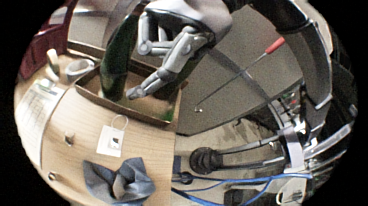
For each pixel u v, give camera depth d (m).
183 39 0.057
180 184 0.662
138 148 0.192
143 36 0.063
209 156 0.976
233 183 0.891
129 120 0.228
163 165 0.190
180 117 0.722
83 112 0.156
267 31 0.179
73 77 0.149
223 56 0.313
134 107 0.257
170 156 0.219
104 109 0.201
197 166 0.892
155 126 0.260
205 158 0.930
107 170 0.103
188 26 0.052
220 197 0.618
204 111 0.639
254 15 0.139
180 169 0.816
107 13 0.120
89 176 0.062
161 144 0.232
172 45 0.063
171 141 0.254
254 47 0.256
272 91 0.440
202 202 0.117
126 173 0.123
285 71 0.309
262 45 0.239
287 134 0.380
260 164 0.517
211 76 0.400
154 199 0.098
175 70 0.074
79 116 0.143
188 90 0.479
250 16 0.148
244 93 0.475
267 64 0.306
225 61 0.330
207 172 0.876
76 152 0.088
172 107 0.305
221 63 0.341
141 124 0.241
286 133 0.391
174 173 0.743
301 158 0.183
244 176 1.082
